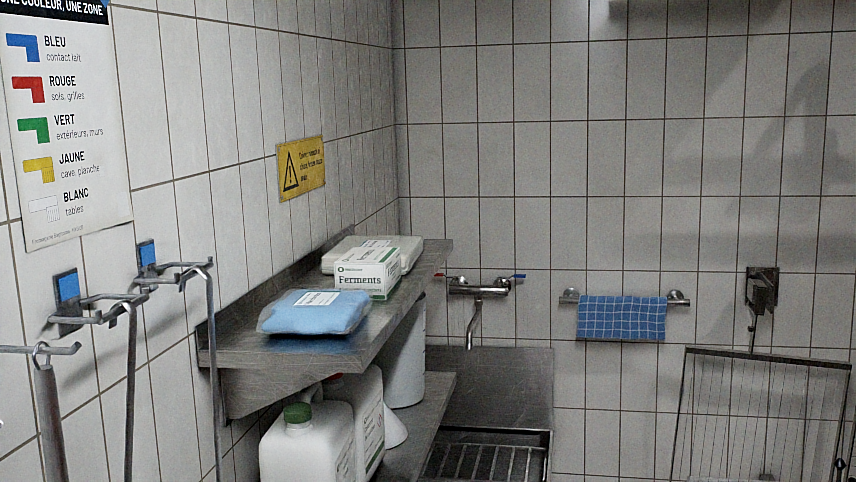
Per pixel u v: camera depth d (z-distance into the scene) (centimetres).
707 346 261.2
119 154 105.6
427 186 267.8
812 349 255.1
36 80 89.5
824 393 248.4
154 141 114.6
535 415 276.0
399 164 268.1
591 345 268.4
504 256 267.7
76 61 96.6
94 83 100.2
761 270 252.5
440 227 269.8
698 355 262.3
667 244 256.9
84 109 98.2
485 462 281.8
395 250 162.8
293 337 132.1
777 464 264.8
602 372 269.5
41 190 90.4
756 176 247.7
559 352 270.9
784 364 257.7
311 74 181.5
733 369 252.6
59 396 94.0
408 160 267.2
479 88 258.0
